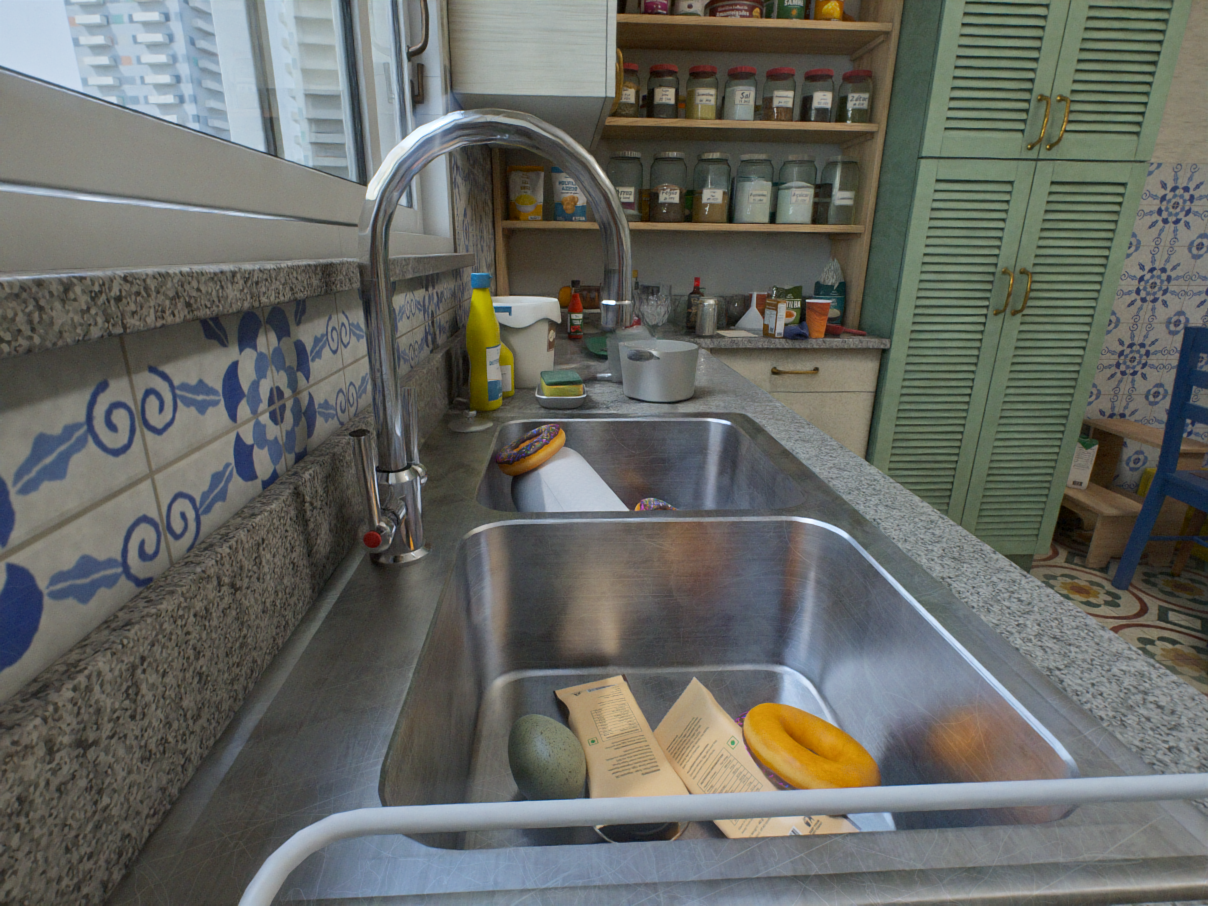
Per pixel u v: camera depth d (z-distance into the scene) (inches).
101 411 11.25
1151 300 97.97
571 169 17.91
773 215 87.12
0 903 8.21
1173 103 89.16
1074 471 98.70
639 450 39.75
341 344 23.65
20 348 8.01
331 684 15.17
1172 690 15.43
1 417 9.23
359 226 18.10
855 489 28.27
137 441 12.20
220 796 12.06
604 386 48.89
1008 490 85.06
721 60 83.73
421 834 14.94
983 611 18.75
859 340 77.05
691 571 25.34
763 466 32.91
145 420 12.44
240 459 16.12
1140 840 11.37
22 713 8.87
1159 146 90.87
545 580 25.05
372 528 18.28
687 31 75.84
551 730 19.72
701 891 10.31
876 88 78.72
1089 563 94.10
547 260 90.35
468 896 10.22
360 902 10.11
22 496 9.58
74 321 8.89
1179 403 79.84
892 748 19.71
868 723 21.20
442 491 27.25
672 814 6.35
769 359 78.73
